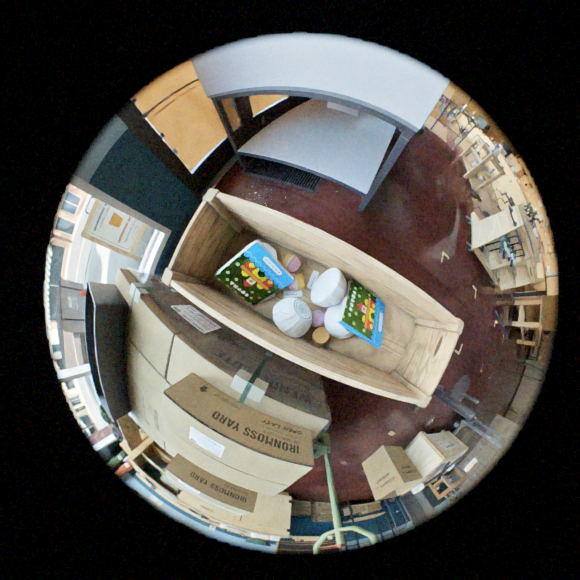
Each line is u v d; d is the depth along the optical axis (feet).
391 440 3.385
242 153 3.100
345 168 2.961
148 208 2.105
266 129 3.051
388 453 2.906
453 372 3.471
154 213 2.353
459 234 3.675
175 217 3.082
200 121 1.779
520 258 1.336
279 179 3.722
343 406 3.481
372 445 3.389
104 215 1.506
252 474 0.770
